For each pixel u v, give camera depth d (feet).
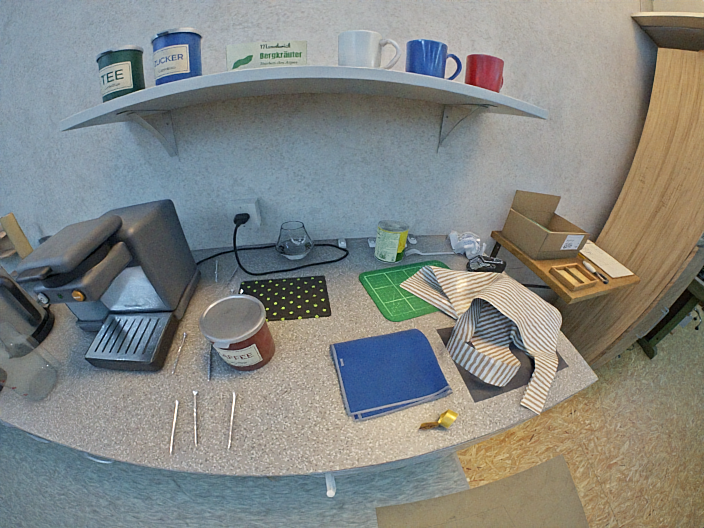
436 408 1.020
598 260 2.138
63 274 0.650
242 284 1.760
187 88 0.806
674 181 1.265
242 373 1.159
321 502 2.304
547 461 2.434
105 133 1.249
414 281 1.804
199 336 1.338
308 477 2.617
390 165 1.958
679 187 1.221
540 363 1.125
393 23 1.113
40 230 1.542
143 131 1.356
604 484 1.721
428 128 1.757
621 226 2.190
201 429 0.873
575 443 2.557
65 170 1.299
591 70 1.237
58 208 1.490
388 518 2.091
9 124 0.726
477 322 1.383
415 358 1.226
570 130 1.776
